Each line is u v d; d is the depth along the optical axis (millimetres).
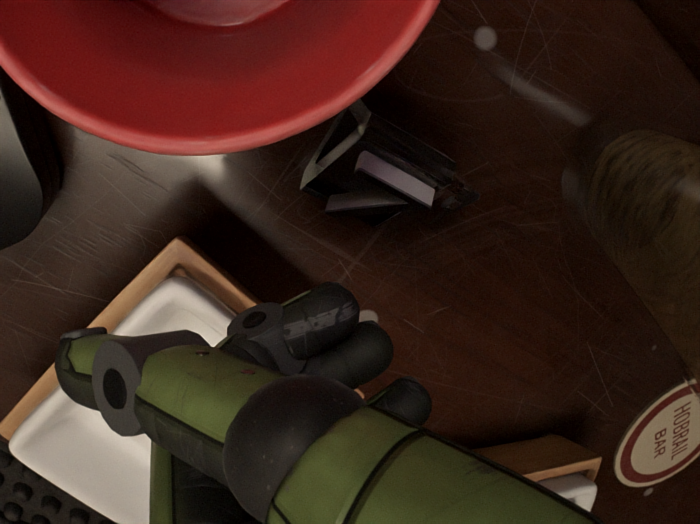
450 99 219
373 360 148
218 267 217
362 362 148
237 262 242
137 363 94
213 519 89
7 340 249
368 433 70
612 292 268
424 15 113
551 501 60
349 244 243
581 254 256
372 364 148
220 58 165
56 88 116
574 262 258
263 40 173
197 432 83
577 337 279
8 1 112
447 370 278
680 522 386
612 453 326
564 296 266
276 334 134
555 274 260
